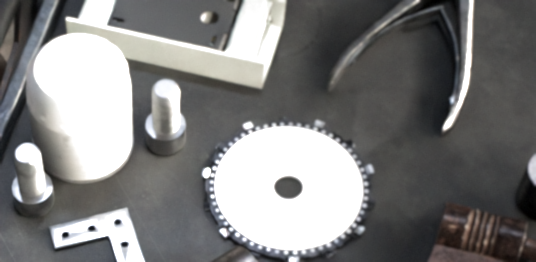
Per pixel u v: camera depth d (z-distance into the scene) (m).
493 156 0.989
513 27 1.046
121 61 0.945
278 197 0.982
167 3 1.046
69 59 0.942
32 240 0.987
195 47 1.022
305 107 1.025
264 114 1.025
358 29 1.058
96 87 0.931
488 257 0.923
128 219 0.983
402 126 1.009
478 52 1.037
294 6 1.075
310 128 1.011
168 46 1.031
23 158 0.945
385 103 1.020
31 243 0.986
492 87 1.019
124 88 0.940
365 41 1.030
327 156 0.996
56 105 0.932
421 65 1.035
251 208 0.979
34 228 0.992
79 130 0.944
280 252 0.960
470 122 1.005
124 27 1.038
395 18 1.040
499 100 1.013
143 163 1.012
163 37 1.030
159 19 1.039
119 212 0.987
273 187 0.992
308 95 1.030
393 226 0.966
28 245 0.985
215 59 1.025
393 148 1.000
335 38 1.055
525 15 1.051
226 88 1.040
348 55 1.022
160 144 1.001
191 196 0.994
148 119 1.007
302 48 1.053
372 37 1.035
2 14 1.123
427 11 1.042
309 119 1.019
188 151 1.014
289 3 1.077
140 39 1.036
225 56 1.018
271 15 1.055
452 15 1.057
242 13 1.036
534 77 1.021
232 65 1.024
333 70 1.019
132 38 1.038
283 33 1.062
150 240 0.978
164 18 1.039
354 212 0.969
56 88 0.933
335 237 0.961
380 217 0.971
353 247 0.961
